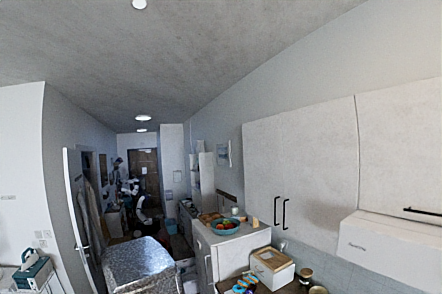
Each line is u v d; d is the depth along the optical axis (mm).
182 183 4500
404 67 479
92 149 2618
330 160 612
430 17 306
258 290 1032
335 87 840
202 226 1486
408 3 364
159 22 798
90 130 2550
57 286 1060
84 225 1531
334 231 589
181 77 1625
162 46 1049
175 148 4420
